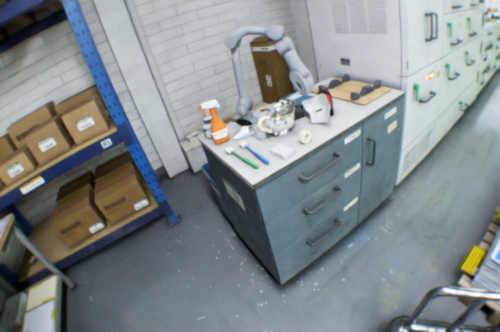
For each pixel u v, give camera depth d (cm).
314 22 158.1
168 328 132.1
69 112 144.0
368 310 111.7
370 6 114.8
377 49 126.9
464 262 96.9
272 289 140.4
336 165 112.0
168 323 135.1
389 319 103.4
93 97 164.5
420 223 143.9
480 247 100.4
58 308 134.2
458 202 144.2
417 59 118.4
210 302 142.6
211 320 132.0
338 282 131.6
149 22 216.8
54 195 232.0
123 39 199.5
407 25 102.7
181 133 277.5
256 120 132.6
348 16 131.6
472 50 174.0
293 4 164.9
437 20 109.0
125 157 230.4
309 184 106.9
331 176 113.3
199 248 183.1
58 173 149.8
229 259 167.9
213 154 123.4
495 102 229.6
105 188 189.1
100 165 233.3
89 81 211.2
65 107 172.8
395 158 145.2
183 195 246.1
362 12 121.8
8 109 177.9
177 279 163.0
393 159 144.0
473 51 176.8
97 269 186.1
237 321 128.1
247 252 169.2
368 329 103.3
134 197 192.1
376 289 119.8
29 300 139.3
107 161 236.4
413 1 98.5
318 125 113.1
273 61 261.3
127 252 196.4
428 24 113.2
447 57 142.2
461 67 166.7
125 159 226.8
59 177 228.8
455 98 179.9
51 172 146.9
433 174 174.8
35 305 134.7
